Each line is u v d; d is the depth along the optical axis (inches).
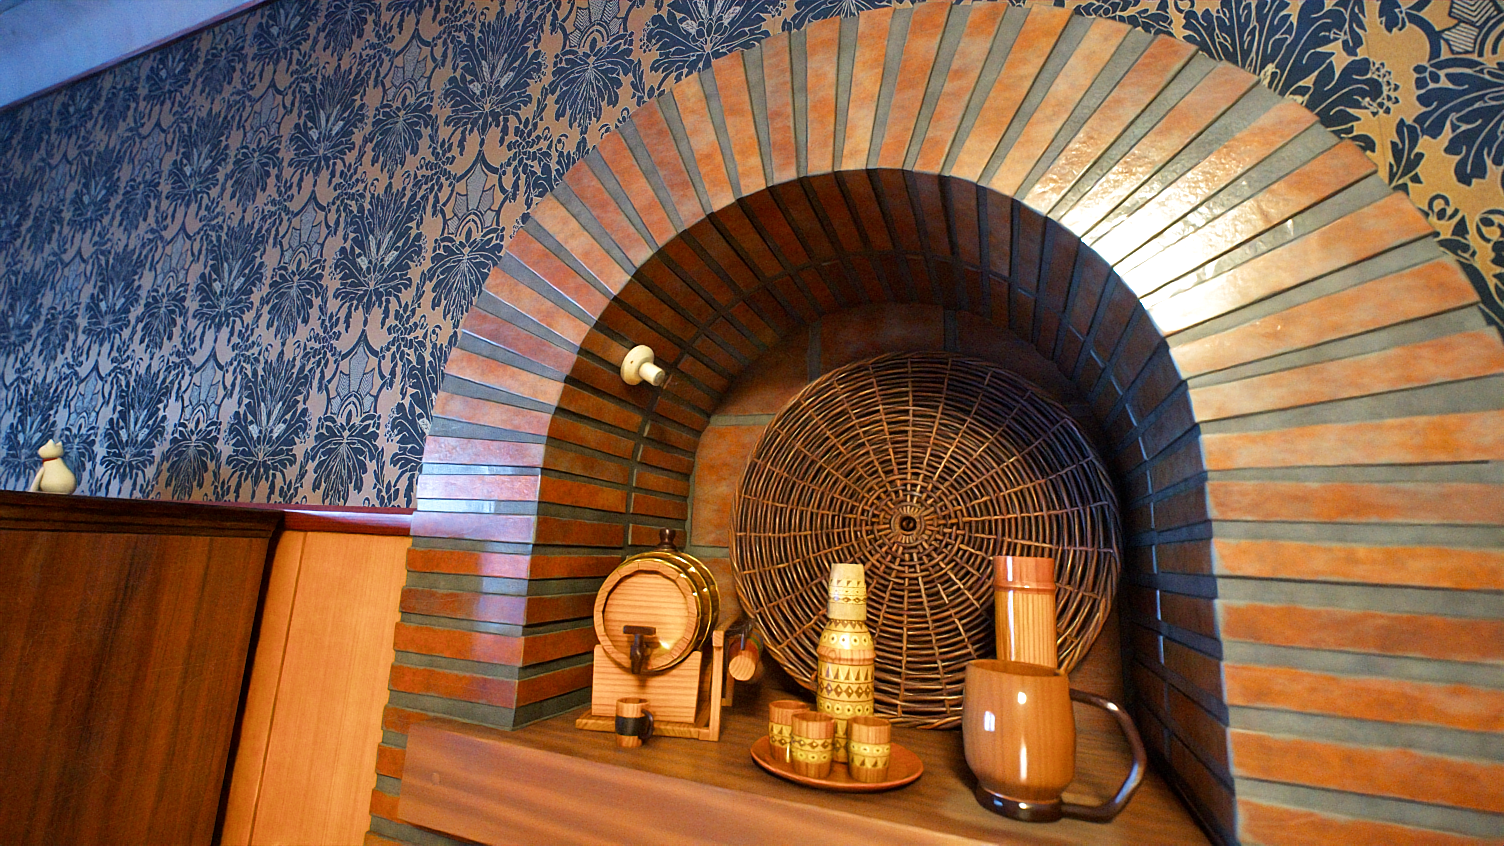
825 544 38.69
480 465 32.36
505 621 29.77
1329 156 21.21
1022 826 20.94
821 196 30.00
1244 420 20.79
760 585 38.59
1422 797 17.48
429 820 27.23
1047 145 24.85
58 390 52.60
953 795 23.37
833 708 25.96
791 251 34.92
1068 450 35.13
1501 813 16.93
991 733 21.79
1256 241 21.65
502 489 31.41
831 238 34.23
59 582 28.73
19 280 59.30
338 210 43.34
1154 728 28.56
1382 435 19.34
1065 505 34.61
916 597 38.16
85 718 29.44
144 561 31.60
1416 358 19.38
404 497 35.86
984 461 37.42
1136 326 23.91
